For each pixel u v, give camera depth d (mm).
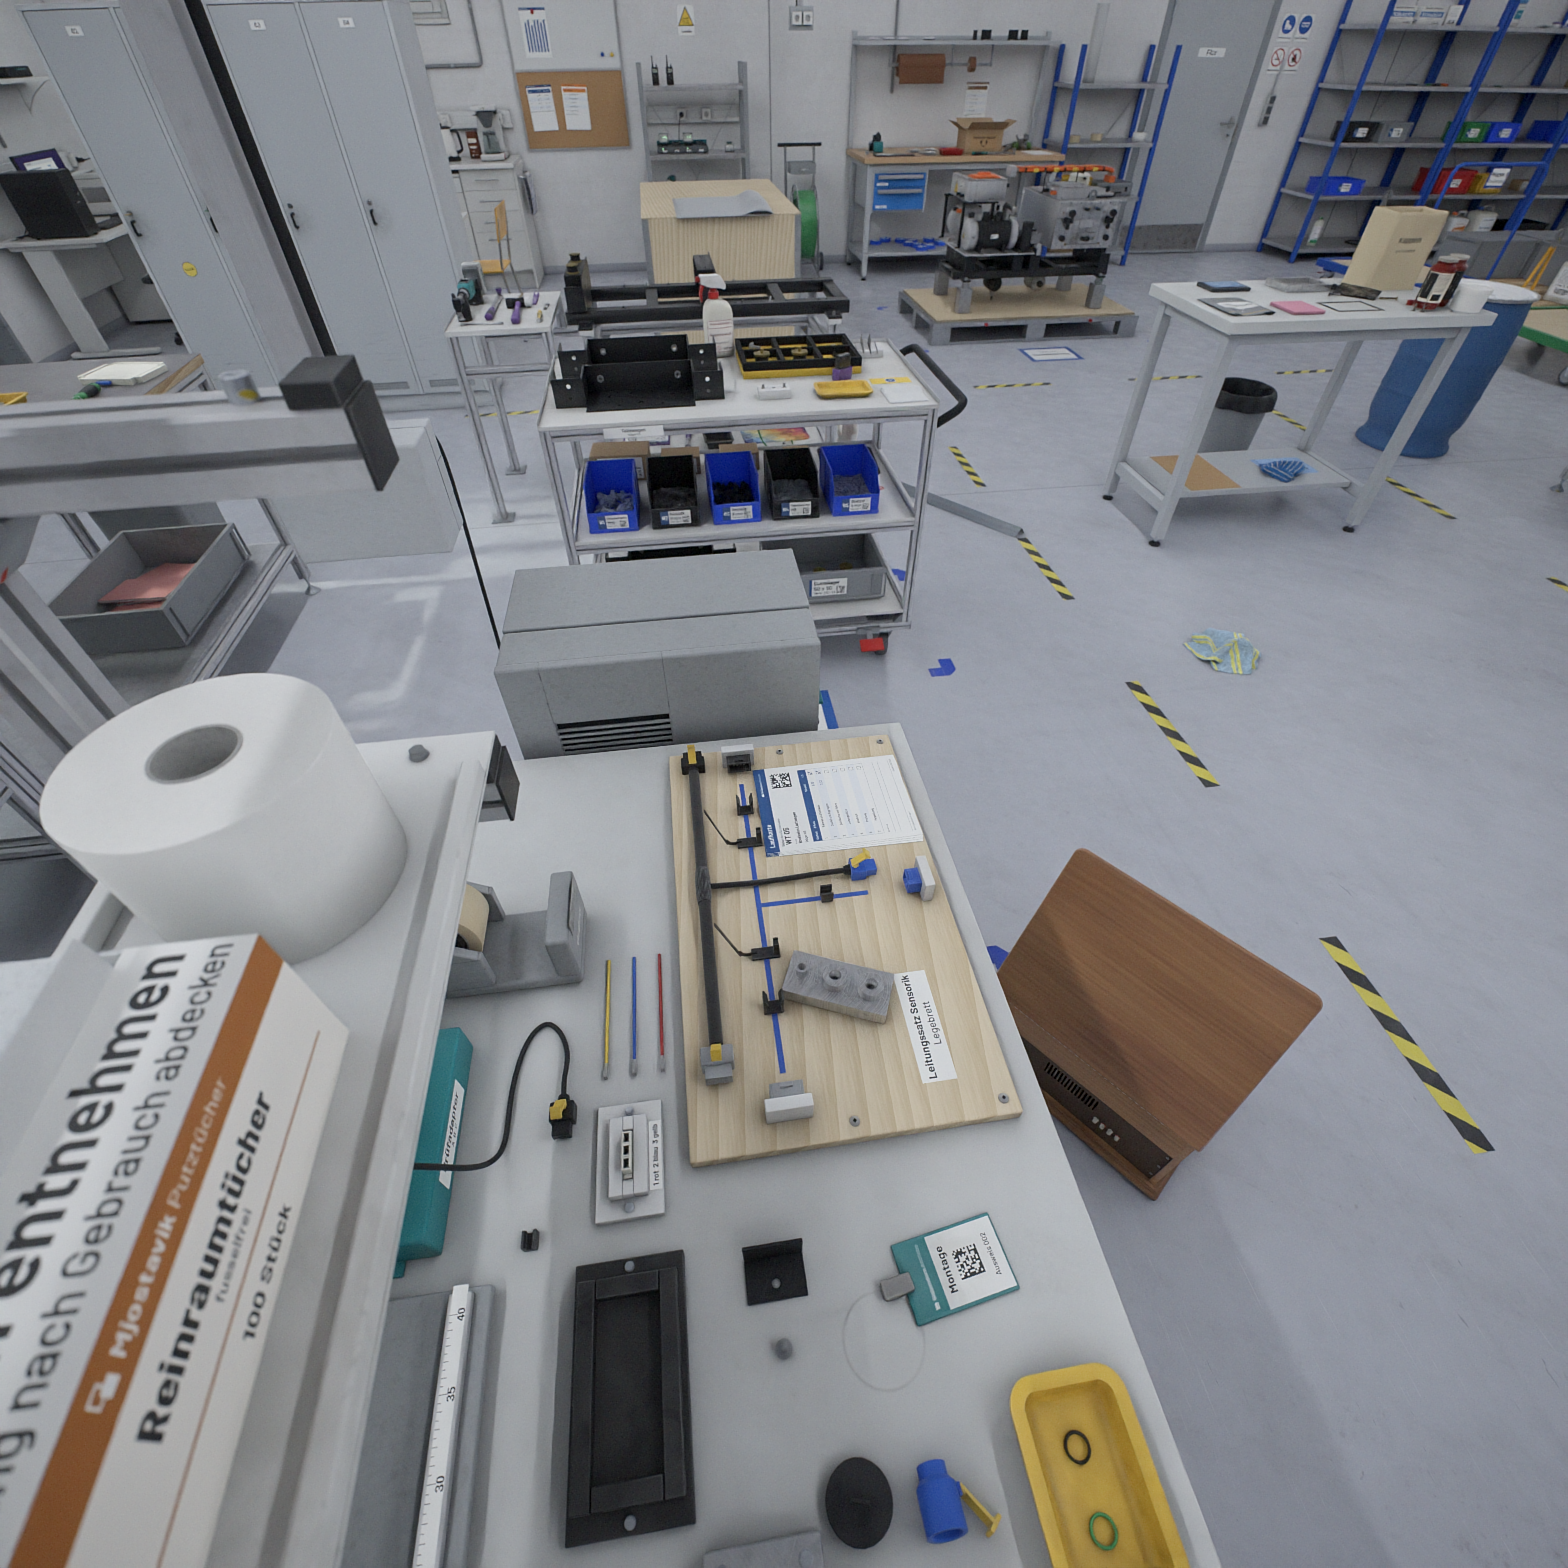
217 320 4066
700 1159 666
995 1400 557
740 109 6383
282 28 3325
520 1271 618
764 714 1086
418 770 506
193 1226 255
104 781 354
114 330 5907
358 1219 301
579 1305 583
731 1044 720
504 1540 505
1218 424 3749
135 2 594
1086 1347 579
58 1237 230
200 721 385
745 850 916
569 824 968
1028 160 6374
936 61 6170
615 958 828
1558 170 7688
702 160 6699
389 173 3740
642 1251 628
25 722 431
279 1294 295
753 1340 584
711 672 1018
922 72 6208
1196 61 6671
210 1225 263
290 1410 270
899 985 786
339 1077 357
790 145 6528
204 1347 253
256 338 4153
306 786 359
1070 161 7086
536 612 1067
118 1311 221
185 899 348
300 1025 332
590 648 1004
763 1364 573
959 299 5398
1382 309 2763
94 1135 252
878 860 904
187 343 4120
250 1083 294
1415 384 3825
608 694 1020
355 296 4084
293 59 3401
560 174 6625
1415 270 2942
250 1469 258
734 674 1026
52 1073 264
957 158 6297
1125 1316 593
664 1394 544
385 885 427
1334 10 6538
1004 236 5170
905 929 835
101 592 2540
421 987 375
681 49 6158
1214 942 1265
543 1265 621
